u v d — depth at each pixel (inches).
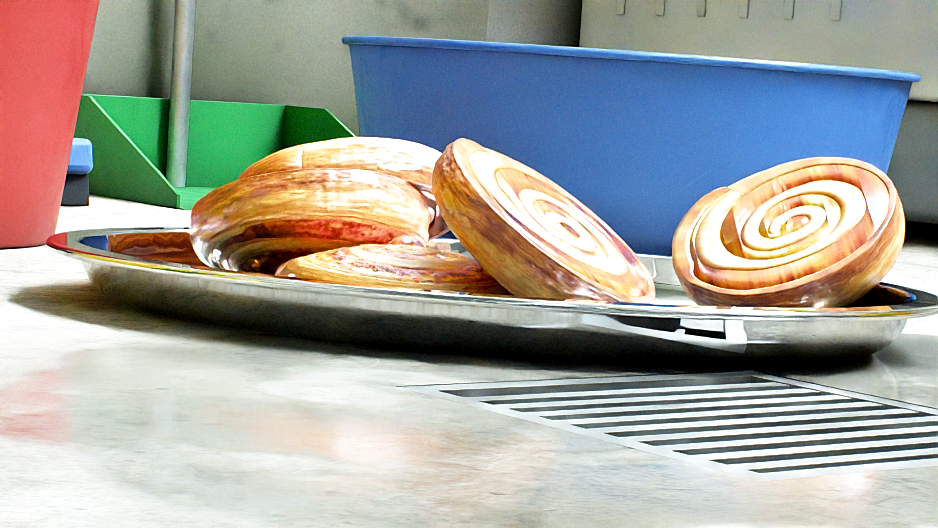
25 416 28.36
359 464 26.51
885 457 29.96
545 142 58.84
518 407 32.25
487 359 37.30
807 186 45.78
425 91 60.65
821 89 59.45
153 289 39.24
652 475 27.13
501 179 41.23
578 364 37.46
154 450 26.53
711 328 37.55
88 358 34.13
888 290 43.72
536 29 90.44
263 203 42.70
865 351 40.15
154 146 78.97
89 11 52.67
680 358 37.88
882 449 30.94
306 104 83.68
